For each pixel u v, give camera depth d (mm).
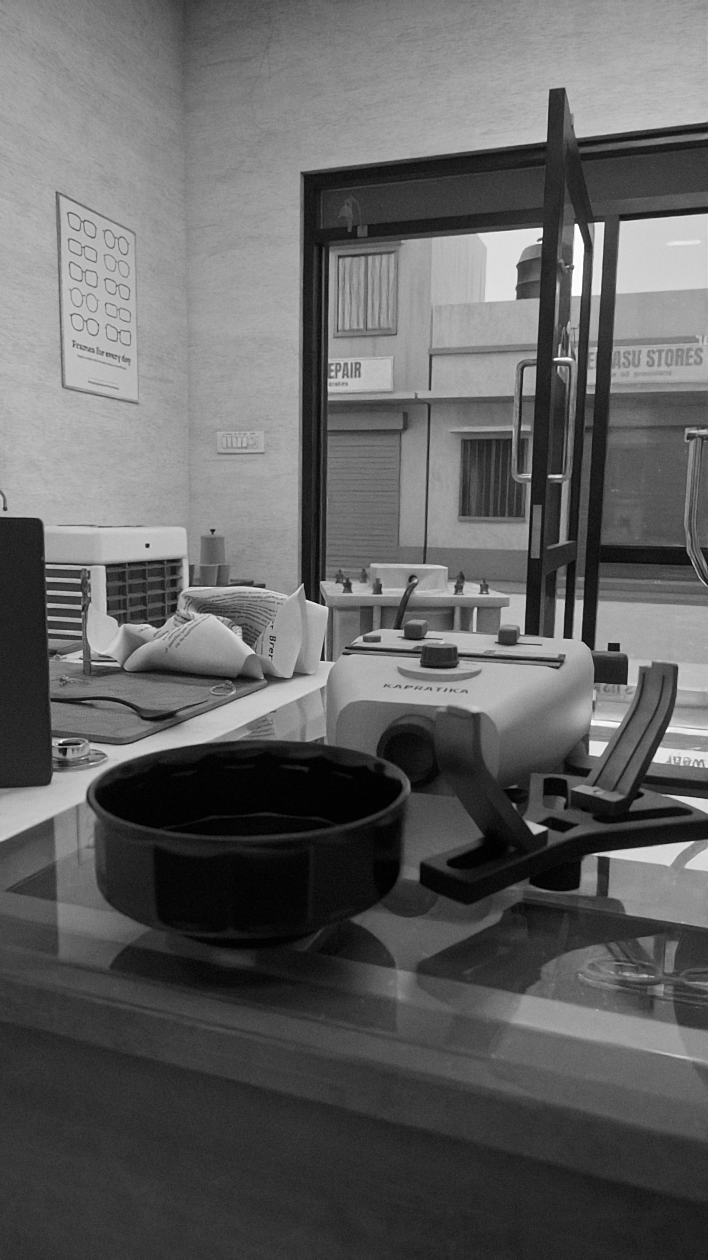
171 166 3432
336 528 14513
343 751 342
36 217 2749
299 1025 261
